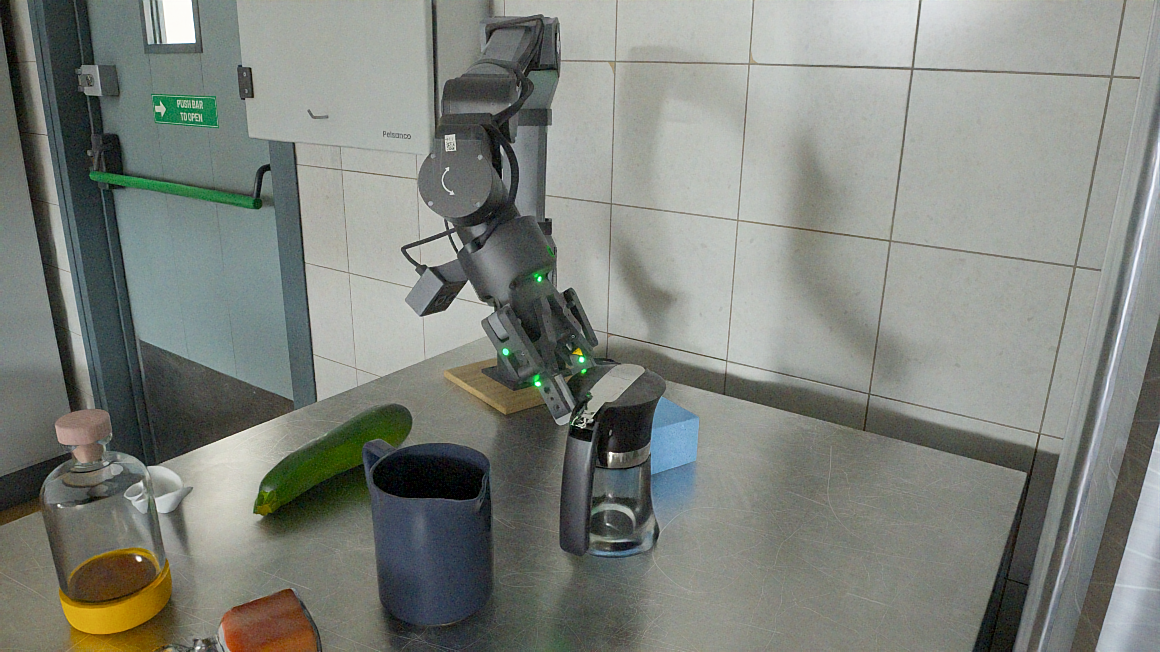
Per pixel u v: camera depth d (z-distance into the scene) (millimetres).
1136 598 95
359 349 1589
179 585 617
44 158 2220
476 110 661
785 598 619
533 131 955
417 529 550
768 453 854
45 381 2352
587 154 1169
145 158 2097
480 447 857
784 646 566
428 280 697
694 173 1079
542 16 832
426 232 1400
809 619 595
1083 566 104
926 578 644
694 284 1121
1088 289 844
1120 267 144
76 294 2293
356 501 746
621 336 1216
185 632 565
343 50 1210
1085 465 154
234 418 2154
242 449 839
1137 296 122
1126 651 97
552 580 637
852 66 929
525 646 563
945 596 621
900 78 901
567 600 613
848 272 992
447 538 556
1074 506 157
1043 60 815
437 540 554
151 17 1956
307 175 1550
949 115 881
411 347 1498
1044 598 166
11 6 2124
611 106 1126
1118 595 97
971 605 610
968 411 949
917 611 604
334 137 1270
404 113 1169
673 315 1154
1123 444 96
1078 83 802
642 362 1205
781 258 1038
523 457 837
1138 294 120
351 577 634
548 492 769
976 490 782
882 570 654
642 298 1177
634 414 635
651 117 1095
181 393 2297
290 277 1657
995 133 859
